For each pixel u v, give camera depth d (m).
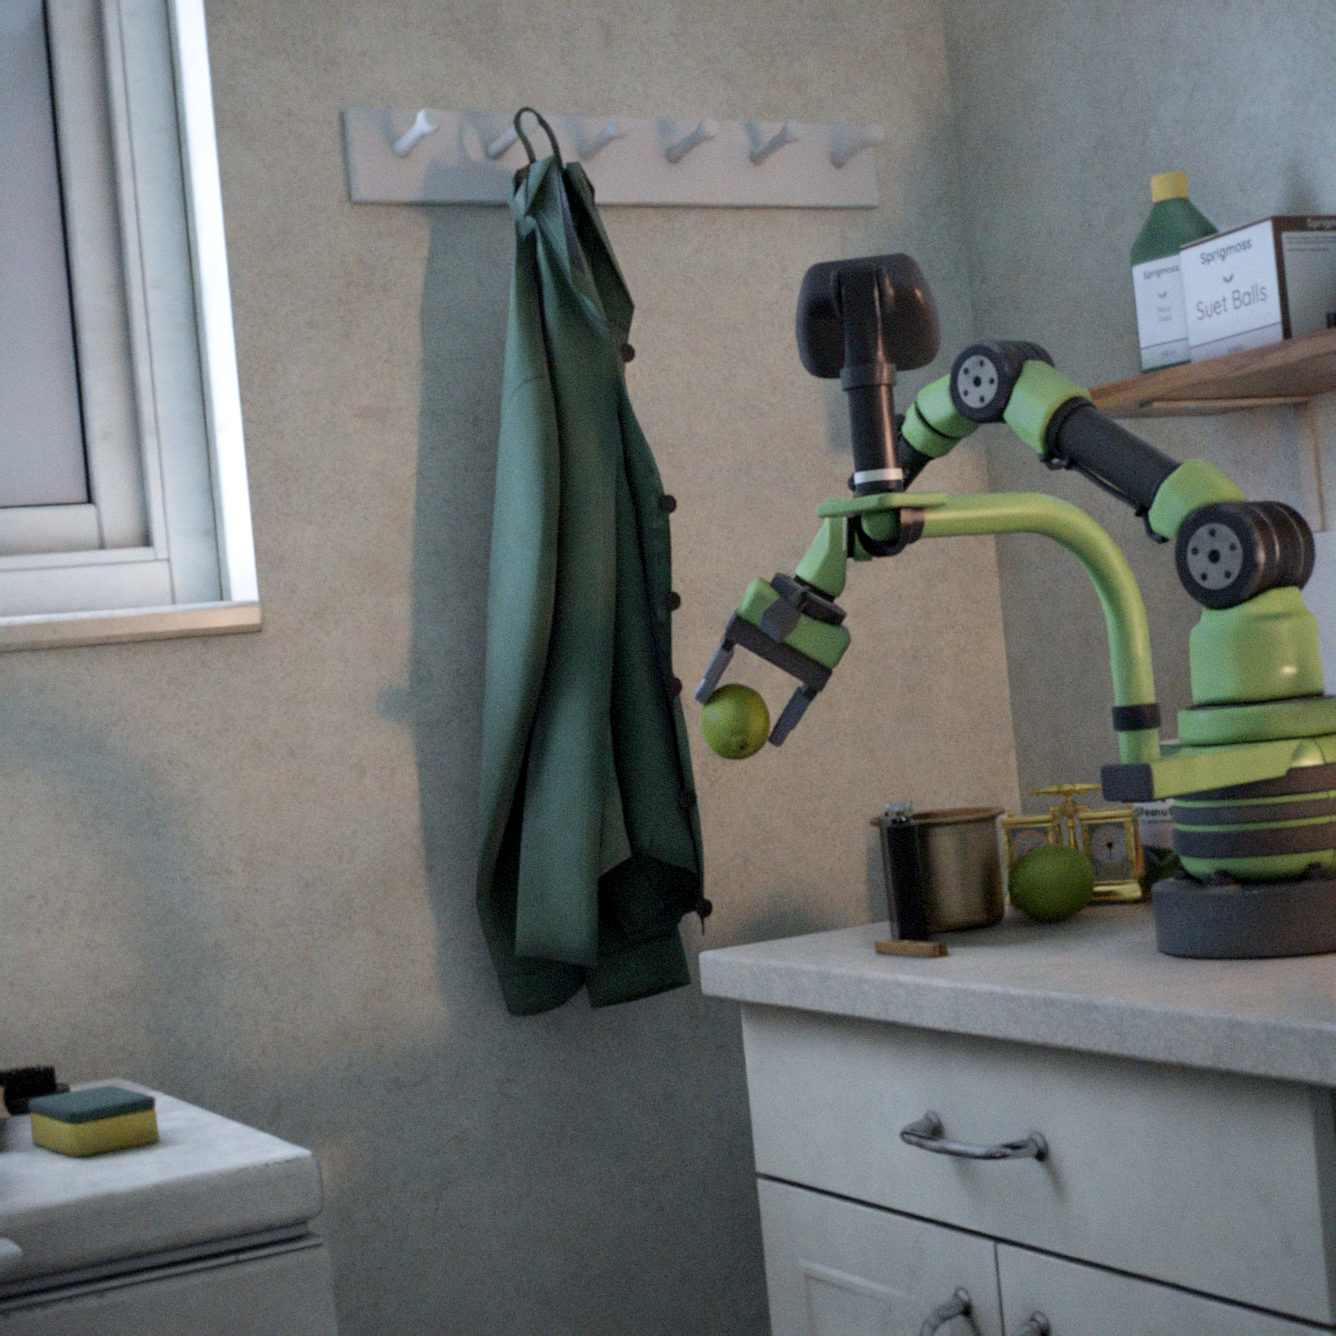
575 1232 2.304
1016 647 2.570
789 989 1.844
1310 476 2.149
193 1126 1.707
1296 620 1.641
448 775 2.264
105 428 2.243
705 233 2.432
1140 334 2.141
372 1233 2.204
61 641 2.074
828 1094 1.865
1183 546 1.676
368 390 2.244
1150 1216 1.525
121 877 2.107
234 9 2.198
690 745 2.393
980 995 1.618
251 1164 1.553
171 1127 1.711
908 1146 1.769
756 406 2.451
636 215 2.394
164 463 2.247
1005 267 2.530
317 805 2.199
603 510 2.157
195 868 2.140
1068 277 2.438
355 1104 2.202
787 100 2.488
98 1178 1.541
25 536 2.201
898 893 1.838
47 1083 1.858
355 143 2.231
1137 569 2.382
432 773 2.256
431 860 2.251
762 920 2.423
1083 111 2.394
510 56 2.334
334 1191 2.188
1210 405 2.094
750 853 2.420
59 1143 1.643
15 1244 1.448
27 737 2.073
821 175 2.482
